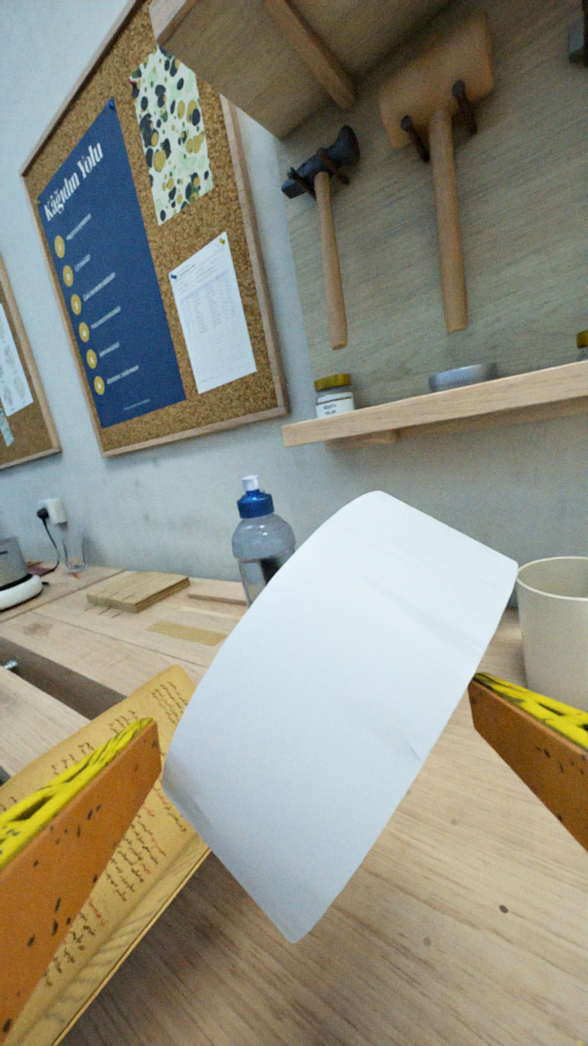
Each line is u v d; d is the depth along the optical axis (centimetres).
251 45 40.7
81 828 6.0
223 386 74.3
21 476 146.3
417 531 9.3
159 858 27.0
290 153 54.2
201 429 80.3
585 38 33.8
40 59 79.3
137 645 66.5
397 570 8.1
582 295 41.1
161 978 22.9
